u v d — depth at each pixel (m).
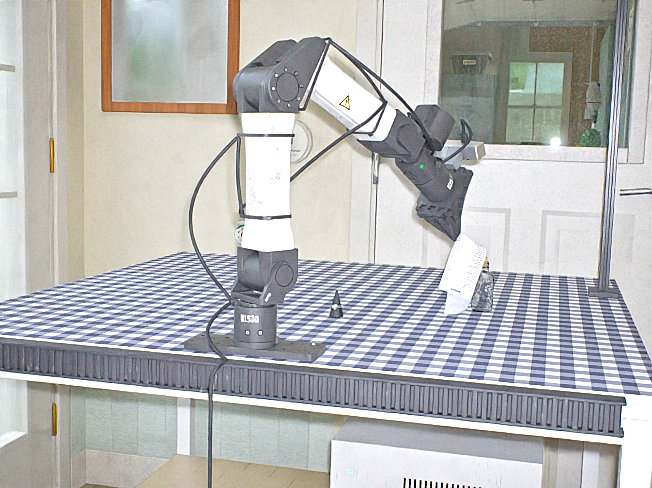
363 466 1.649
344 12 2.360
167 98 2.495
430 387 1.132
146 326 1.405
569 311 1.638
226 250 2.520
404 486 1.632
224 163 2.492
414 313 1.576
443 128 1.433
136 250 2.591
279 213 1.239
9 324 1.391
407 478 1.629
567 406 1.087
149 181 2.556
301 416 2.516
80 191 2.592
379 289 1.823
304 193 2.443
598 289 1.820
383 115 1.339
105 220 2.605
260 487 2.143
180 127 2.513
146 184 2.559
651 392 1.106
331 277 1.966
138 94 2.515
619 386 1.130
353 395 1.156
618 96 1.768
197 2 2.440
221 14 2.427
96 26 2.544
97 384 1.298
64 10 2.426
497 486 1.587
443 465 1.609
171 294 1.697
